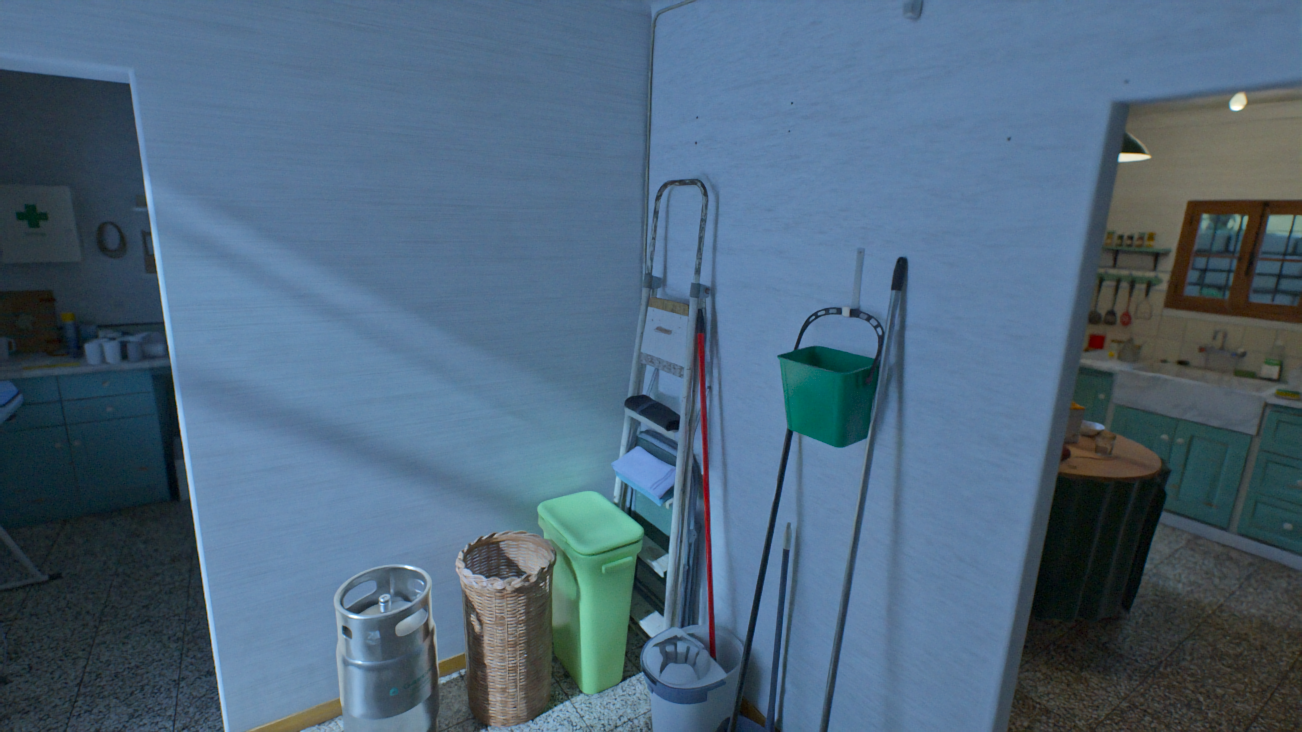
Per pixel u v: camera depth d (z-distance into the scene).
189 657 2.451
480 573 2.303
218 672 1.952
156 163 1.614
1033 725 2.250
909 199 1.507
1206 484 3.628
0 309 3.522
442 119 1.979
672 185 2.220
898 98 1.507
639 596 2.500
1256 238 3.751
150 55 1.565
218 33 1.630
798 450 1.900
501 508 2.387
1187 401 3.664
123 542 3.257
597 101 2.260
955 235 1.419
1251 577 3.269
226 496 1.862
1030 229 1.286
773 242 1.903
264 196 1.759
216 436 1.815
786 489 1.959
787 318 1.883
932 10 1.414
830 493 1.810
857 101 1.604
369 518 2.114
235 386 1.815
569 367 2.427
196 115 1.639
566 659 2.422
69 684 2.296
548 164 2.206
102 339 3.525
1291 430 3.308
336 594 1.938
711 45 2.051
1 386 2.902
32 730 2.094
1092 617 2.775
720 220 2.100
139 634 2.572
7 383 2.952
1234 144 3.810
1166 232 4.129
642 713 2.248
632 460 2.397
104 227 3.726
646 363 2.369
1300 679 2.527
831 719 1.897
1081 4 1.173
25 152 3.476
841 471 1.767
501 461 2.346
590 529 2.248
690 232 2.247
